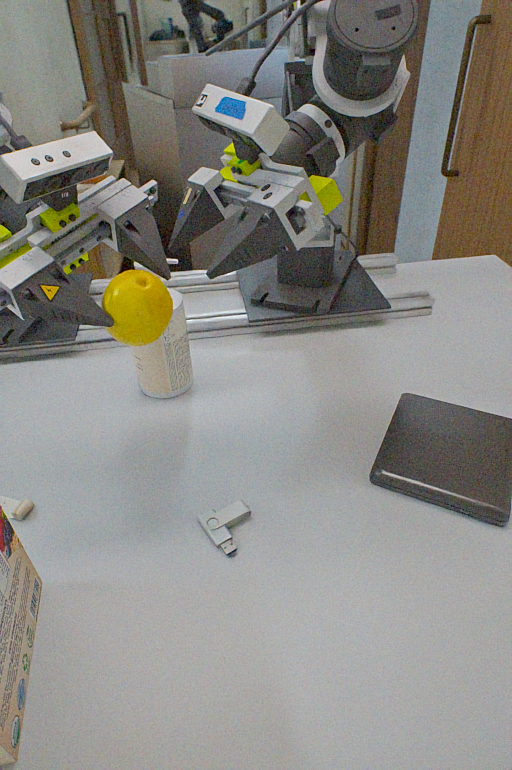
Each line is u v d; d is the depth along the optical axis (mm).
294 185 350
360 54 331
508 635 407
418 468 529
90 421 636
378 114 420
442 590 439
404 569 457
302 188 352
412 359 720
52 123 2080
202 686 384
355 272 873
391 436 570
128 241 430
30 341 727
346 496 526
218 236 1830
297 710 369
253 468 562
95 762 348
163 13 6430
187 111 1549
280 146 404
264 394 668
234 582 452
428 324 795
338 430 607
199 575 459
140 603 439
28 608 414
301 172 364
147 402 663
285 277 817
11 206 407
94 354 759
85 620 429
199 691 381
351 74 354
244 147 392
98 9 3097
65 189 396
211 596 442
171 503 527
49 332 746
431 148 2193
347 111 381
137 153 2059
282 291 804
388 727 358
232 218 1816
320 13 387
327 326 801
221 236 1835
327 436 599
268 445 591
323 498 525
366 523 498
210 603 437
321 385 679
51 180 367
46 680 392
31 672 397
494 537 480
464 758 342
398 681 382
